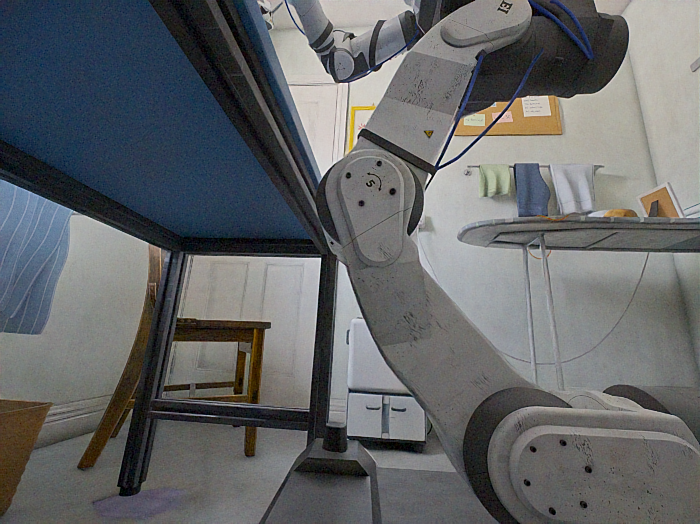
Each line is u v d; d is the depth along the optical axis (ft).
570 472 0.963
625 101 5.935
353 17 6.744
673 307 4.942
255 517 2.328
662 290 5.019
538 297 5.142
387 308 1.204
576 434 0.989
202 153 1.657
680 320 4.885
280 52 6.913
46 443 3.538
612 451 0.974
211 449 3.688
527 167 5.451
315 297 5.440
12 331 2.335
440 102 1.492
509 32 1.473
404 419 3.957
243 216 2.484
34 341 3.433
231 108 1.115
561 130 5.835
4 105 1.374
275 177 1.572
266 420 2.578
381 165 1.249
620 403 1.211
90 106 1.353
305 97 6.553
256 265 5.680
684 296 4.932
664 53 5.409
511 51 1.529
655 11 5.616
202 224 2.707
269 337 5.336
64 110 1.386
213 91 1.042
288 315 5.408
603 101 5.972
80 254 3.927
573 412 1.035
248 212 2.401
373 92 6.444
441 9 1.742
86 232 3.998
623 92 5.987
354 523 1.180
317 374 2.630
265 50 1.054
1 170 1.642
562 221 3.784
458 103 1.480
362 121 6.262
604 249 4.547
